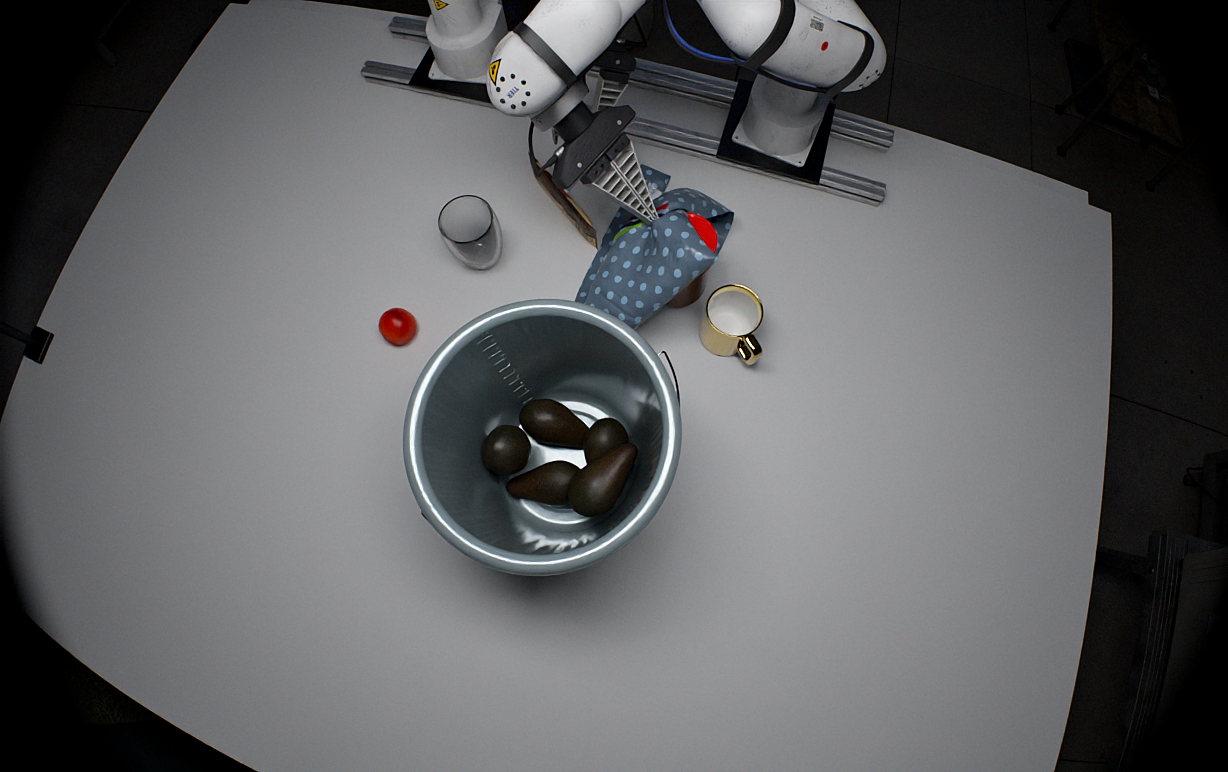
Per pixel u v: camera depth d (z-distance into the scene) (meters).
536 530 0.747
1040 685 0.732
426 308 0.892
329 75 1.027
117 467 0.824
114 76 2.208
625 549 0.792
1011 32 2.214
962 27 2.212
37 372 0.869
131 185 0.970
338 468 0.825
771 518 0.803
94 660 0.740
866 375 0.859
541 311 0.601
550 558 0.533
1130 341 1.825
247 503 0.810
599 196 0.945
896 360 0.865
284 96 1.015
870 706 0.732
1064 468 0.817
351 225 0.935
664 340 0.876
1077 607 0.760
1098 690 1.519
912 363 0.864
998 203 0.942
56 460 0.826
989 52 2.176
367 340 0.879
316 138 0.986
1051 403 0.845
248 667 0.747
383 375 0.863
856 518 0.801
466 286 0.902
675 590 0.777
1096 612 1.584
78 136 2.119
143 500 0.810
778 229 0.927
